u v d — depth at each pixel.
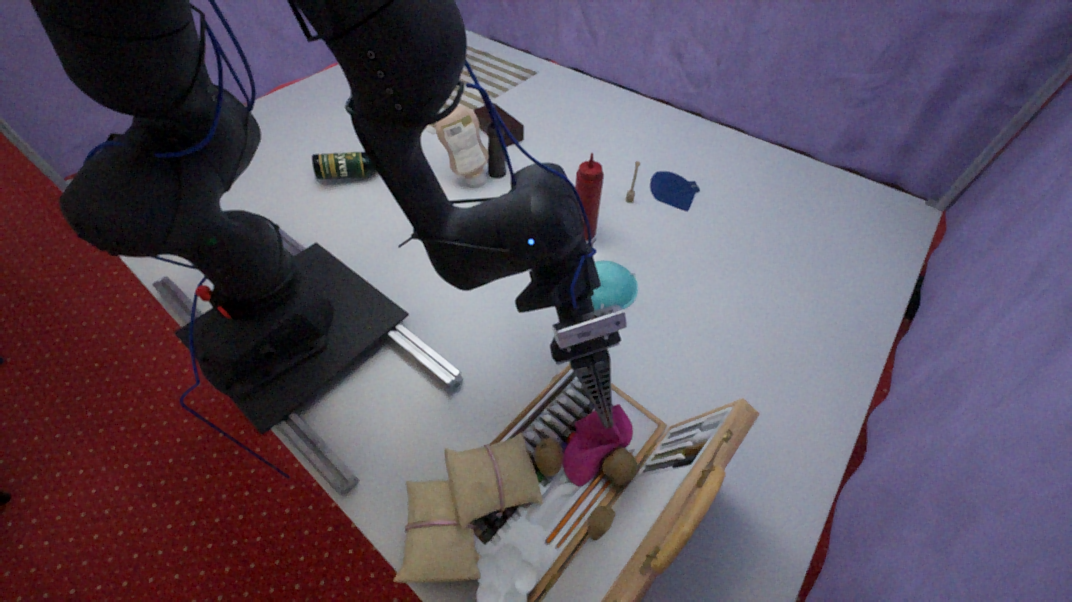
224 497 1.467
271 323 0.700
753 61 1.133
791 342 0.821
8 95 0.989
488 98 0.458
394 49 0.338
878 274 0.923
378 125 0.395
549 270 0.577
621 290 0.858
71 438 1.590
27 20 0.953
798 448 0.700
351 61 0.350
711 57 1.194
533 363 0.795
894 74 0.971
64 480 1.501
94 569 1.342
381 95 0.369
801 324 0.846
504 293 0.894
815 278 0.917
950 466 0.457
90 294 1.996
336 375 0.781
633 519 0.515
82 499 1.464
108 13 0.359
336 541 1.387
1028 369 0.452
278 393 0.721
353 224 1.020
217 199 0.551
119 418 1.636
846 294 0.891
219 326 0.691
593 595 0.442
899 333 1.860
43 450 1.564
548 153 1.189
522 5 1.466
